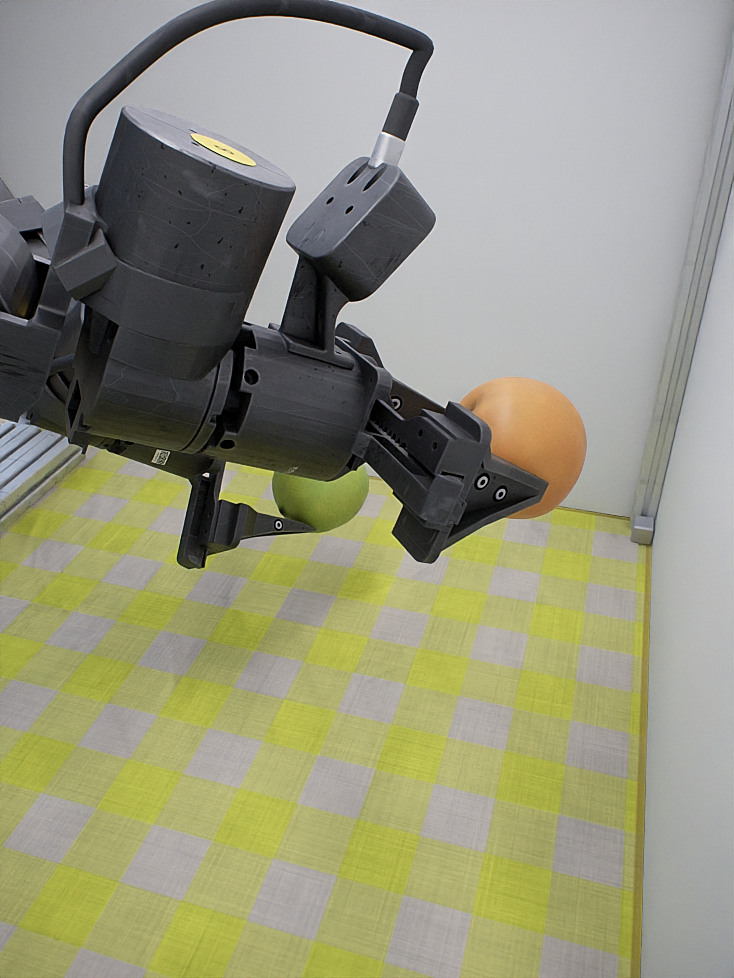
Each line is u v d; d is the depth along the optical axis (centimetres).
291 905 46.8
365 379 34.6
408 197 31.3
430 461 31.6
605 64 60.0
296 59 65.9
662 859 42.8
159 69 69.4
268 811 51.9
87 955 44.4
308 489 59.5
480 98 63.6
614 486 77.3
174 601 68.4
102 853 49.4
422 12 61.7
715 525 43.4
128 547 74.5
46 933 45.4
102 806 52.1
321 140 68.6
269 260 75.5
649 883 45.6
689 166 61.9
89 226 27.2
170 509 79.5
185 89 69.6
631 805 52.3
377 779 53.9
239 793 52.9
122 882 47.9
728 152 59.0
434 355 75.7
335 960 44.3
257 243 28.6
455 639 64.7
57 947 44.8
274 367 32.4
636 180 63.4
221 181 26.5
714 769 34.1
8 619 66.5
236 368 32.3
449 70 63.2
